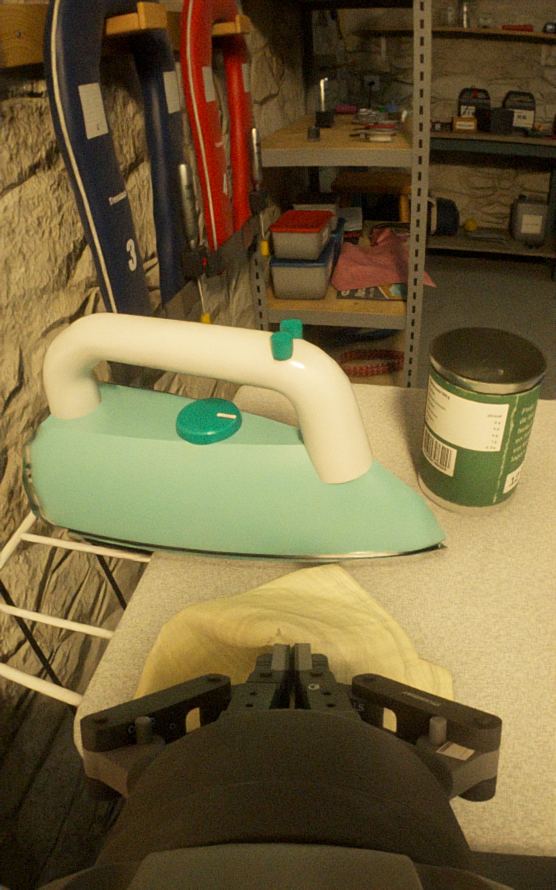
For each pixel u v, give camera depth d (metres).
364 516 0.334
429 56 1.037
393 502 0.331
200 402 0.360
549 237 3.066
